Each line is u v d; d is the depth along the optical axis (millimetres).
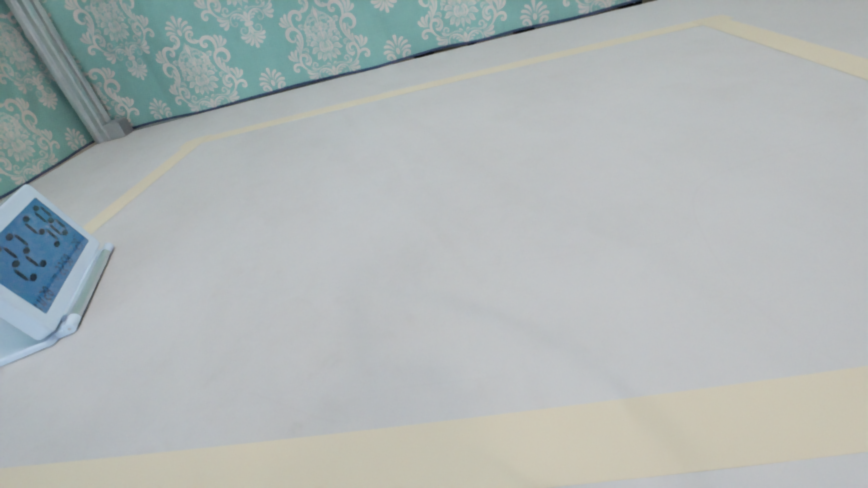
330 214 324
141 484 170
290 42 725
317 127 521
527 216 261
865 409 130
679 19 543
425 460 151
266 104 700
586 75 447
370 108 534
